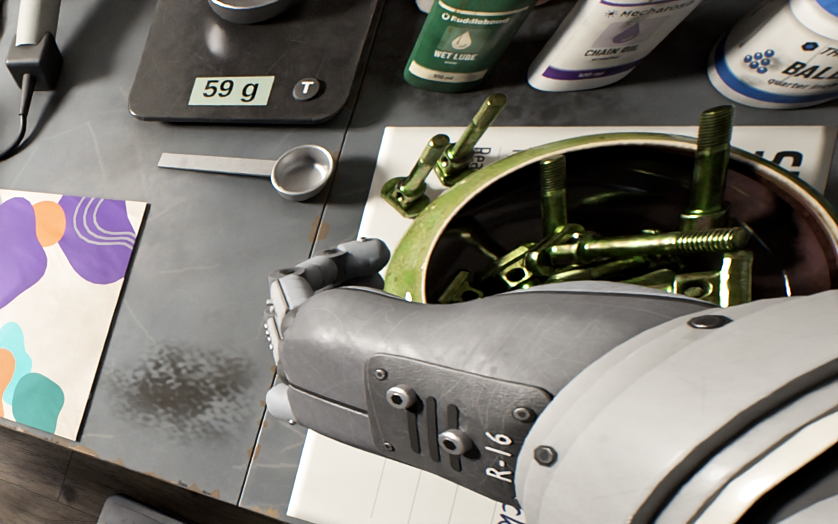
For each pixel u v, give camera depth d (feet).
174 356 1.289
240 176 1.291
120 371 1.344
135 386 1.321
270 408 0.712
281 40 1.243
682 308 0.290
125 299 1.369
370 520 1.068
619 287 0.322
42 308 1.460
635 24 0.877
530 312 0.338
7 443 4.877
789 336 0.224
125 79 1.472
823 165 0.879
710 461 0.228
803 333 0.222
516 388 0.332
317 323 0.479
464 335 0.368
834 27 0.779
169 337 1.303
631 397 0.255
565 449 0.284
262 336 1.211
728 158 0.773
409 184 1.052
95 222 1.432
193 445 1.239
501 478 0.361
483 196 1.005
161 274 1.338
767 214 0.825
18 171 1.579
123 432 1.315
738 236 0.668
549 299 0.339
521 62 1.082
